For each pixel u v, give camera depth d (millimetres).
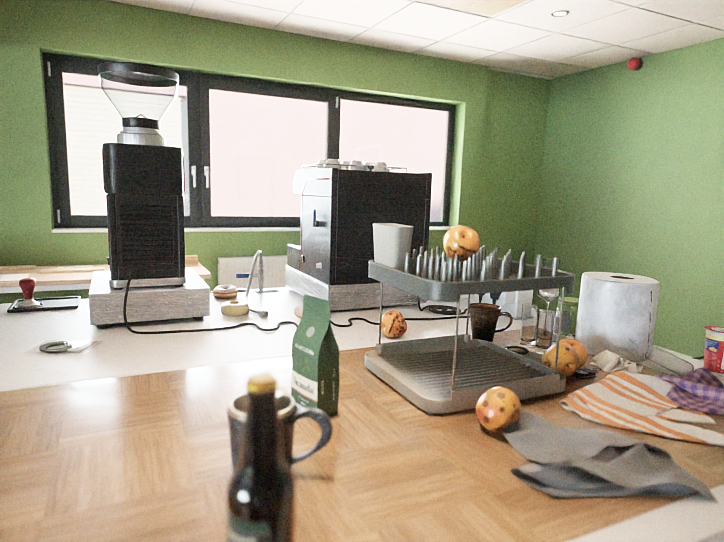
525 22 3563
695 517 664
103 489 680
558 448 806
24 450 772
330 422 711
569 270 5144
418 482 718
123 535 593
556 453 789
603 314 1286
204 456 769
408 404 979
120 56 3497
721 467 788
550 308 5390
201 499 665
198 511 640
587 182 4908
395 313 1402
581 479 705
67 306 1623
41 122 3361
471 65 4737
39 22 3275
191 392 1003
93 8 3388
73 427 848
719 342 1176
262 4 3375
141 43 3540
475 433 870
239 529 470
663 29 3636
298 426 875
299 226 4400
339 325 1514
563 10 3314
